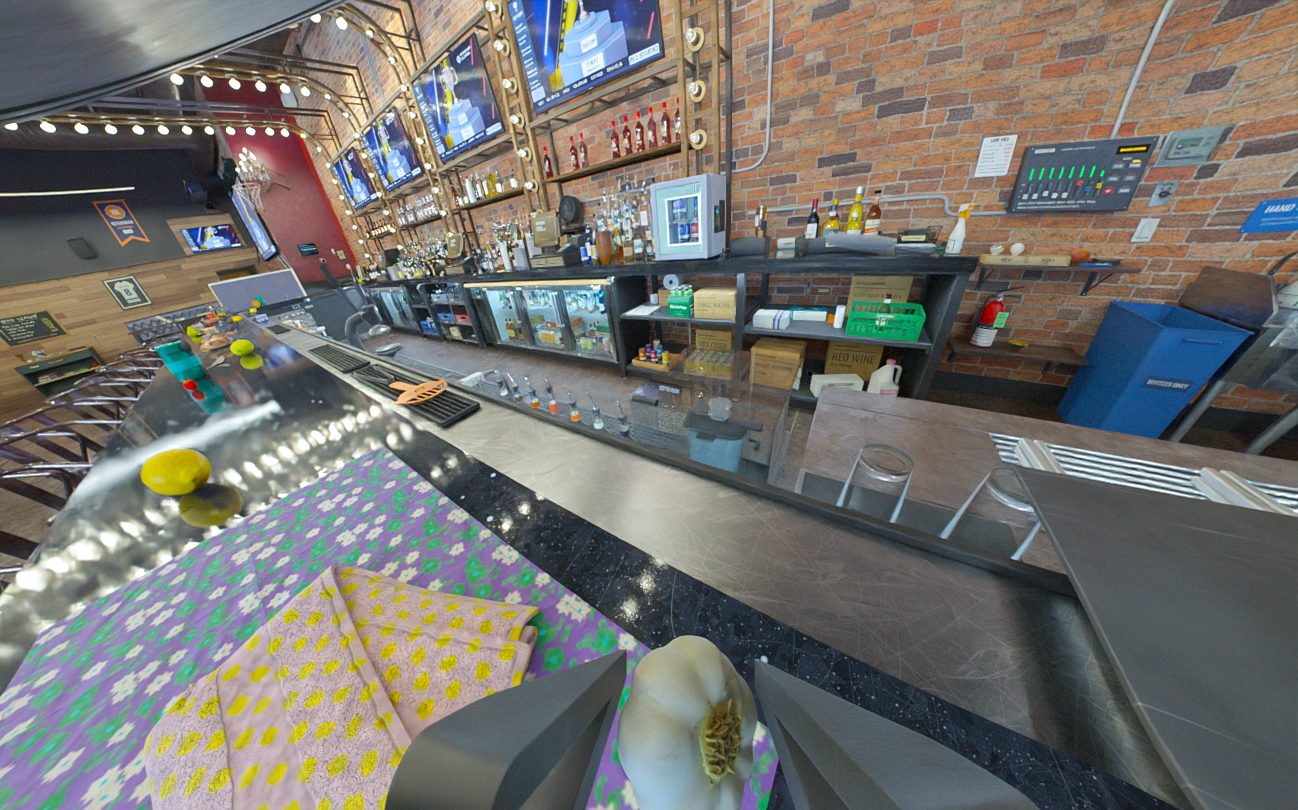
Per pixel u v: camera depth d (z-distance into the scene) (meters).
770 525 0.307
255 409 0.723
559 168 3.198
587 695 0.076
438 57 3.008
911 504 0.461
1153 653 0.142
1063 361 1.603
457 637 0.214
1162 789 0.123
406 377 0.806
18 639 0.246
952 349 1.916
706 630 0.222
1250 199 1.113
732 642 0.213
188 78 5.199
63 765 0.167
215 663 0.224
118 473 0.521
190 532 0.364
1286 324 1.111
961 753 0.144
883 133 1.787
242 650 0.197
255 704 0.175
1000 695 0.169
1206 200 1.181
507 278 3.289
